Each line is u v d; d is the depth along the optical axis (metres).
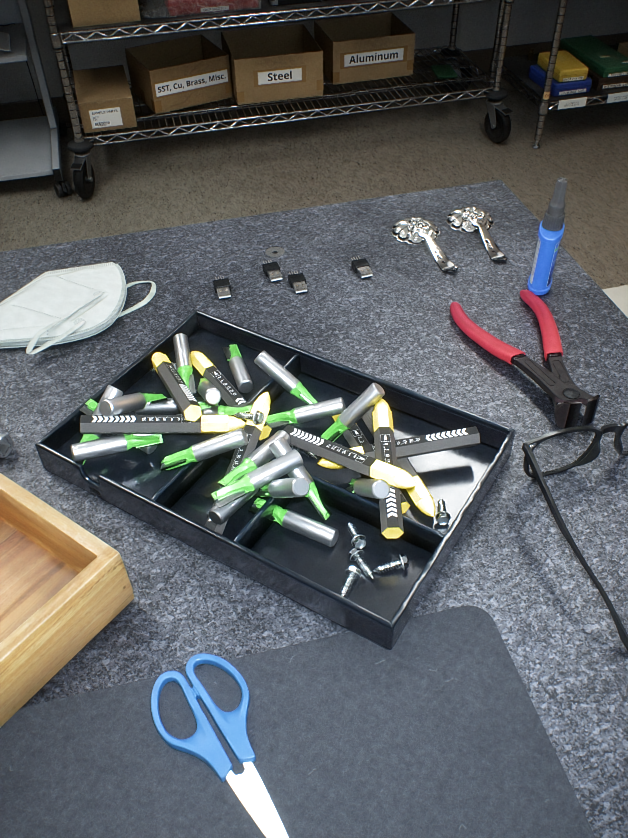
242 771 0.432
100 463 0.588
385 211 0.871
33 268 0.799
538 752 0.437
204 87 2.737
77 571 0.515
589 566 0.529
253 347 0.682
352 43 2.797
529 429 0.623
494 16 3.300
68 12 2.498
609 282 2.292
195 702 0.454
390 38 2.822
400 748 0.440
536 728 0.447
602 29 3.463
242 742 0.436
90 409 0.601
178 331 0.681
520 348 0.696
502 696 0.461
